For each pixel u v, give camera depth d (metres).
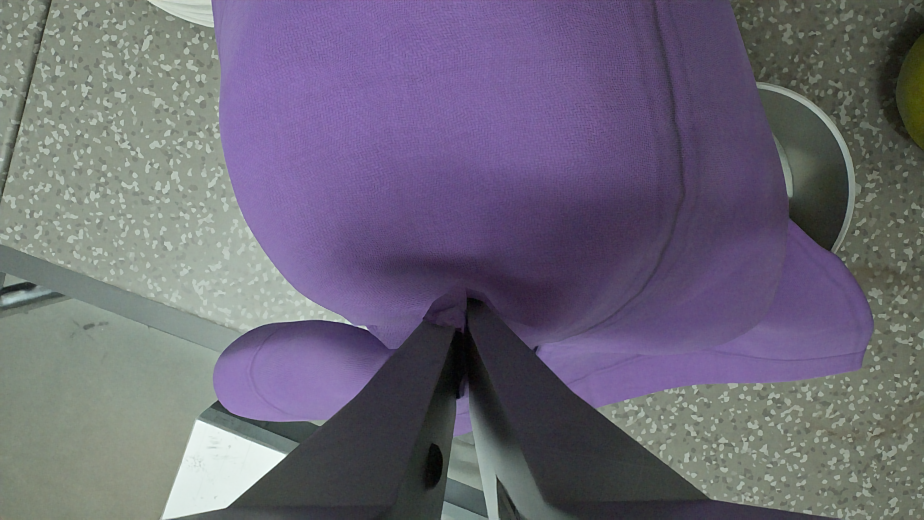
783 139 0.198
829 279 0.172
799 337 0.199
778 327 0.187
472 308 0.103
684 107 0.115
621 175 0.111
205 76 0.264
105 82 0.266
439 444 0.085
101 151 0.271
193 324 0.334
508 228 0.113
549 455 0.064
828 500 0.279
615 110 0.108
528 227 0.112
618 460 0.063
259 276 0.276
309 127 0.110
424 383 0.079
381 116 0.110
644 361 0.265
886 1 0.249
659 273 0.135
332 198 0.110
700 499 0.057
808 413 0.274
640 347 0.187
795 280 0.172
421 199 0.112
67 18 0.263
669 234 0.124
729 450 0.278
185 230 0.274
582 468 0.062
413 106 0.109
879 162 0.258
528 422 0.070
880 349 0.268
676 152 0.115
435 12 0.107
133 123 0.268
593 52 0.107
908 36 0.250
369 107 0.109
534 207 0.111
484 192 0.111
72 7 0.263
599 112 0.107
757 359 0.241
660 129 0.112
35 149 0.272
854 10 0.250
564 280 0.116
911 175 0.258
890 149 0.257
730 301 0.158
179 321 0.334
